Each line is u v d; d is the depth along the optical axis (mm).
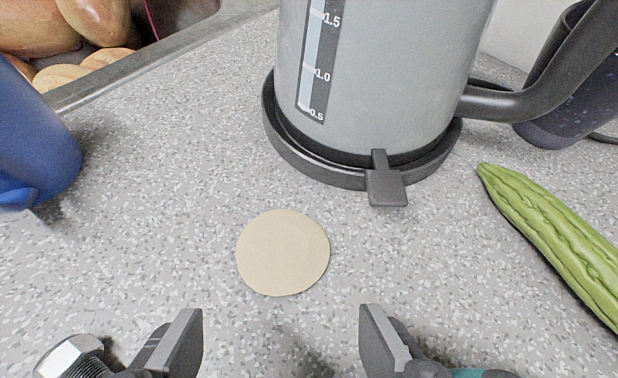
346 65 193
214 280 213
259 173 266
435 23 170
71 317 194
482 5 175
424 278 224
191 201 246
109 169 258
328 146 245
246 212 244
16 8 467
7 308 196
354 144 234
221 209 244
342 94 207
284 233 227
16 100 194
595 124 263
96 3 457
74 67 423
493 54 385
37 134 208
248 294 210
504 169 255
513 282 227
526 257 239
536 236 226
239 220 240
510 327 209
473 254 237
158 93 312
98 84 308
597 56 185
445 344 201
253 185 258
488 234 248
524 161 294
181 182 255
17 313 195
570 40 189
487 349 200
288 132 268
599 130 325
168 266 217
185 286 210
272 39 377
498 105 233
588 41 181
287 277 210
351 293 215
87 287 205
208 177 260
